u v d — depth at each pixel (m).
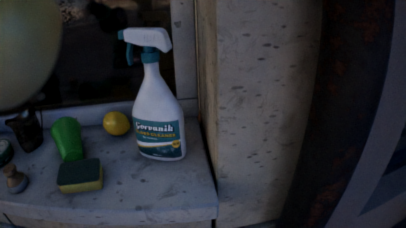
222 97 0.368
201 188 0.430
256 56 0.343
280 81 0.367
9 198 0.365
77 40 1.432
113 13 1.429
